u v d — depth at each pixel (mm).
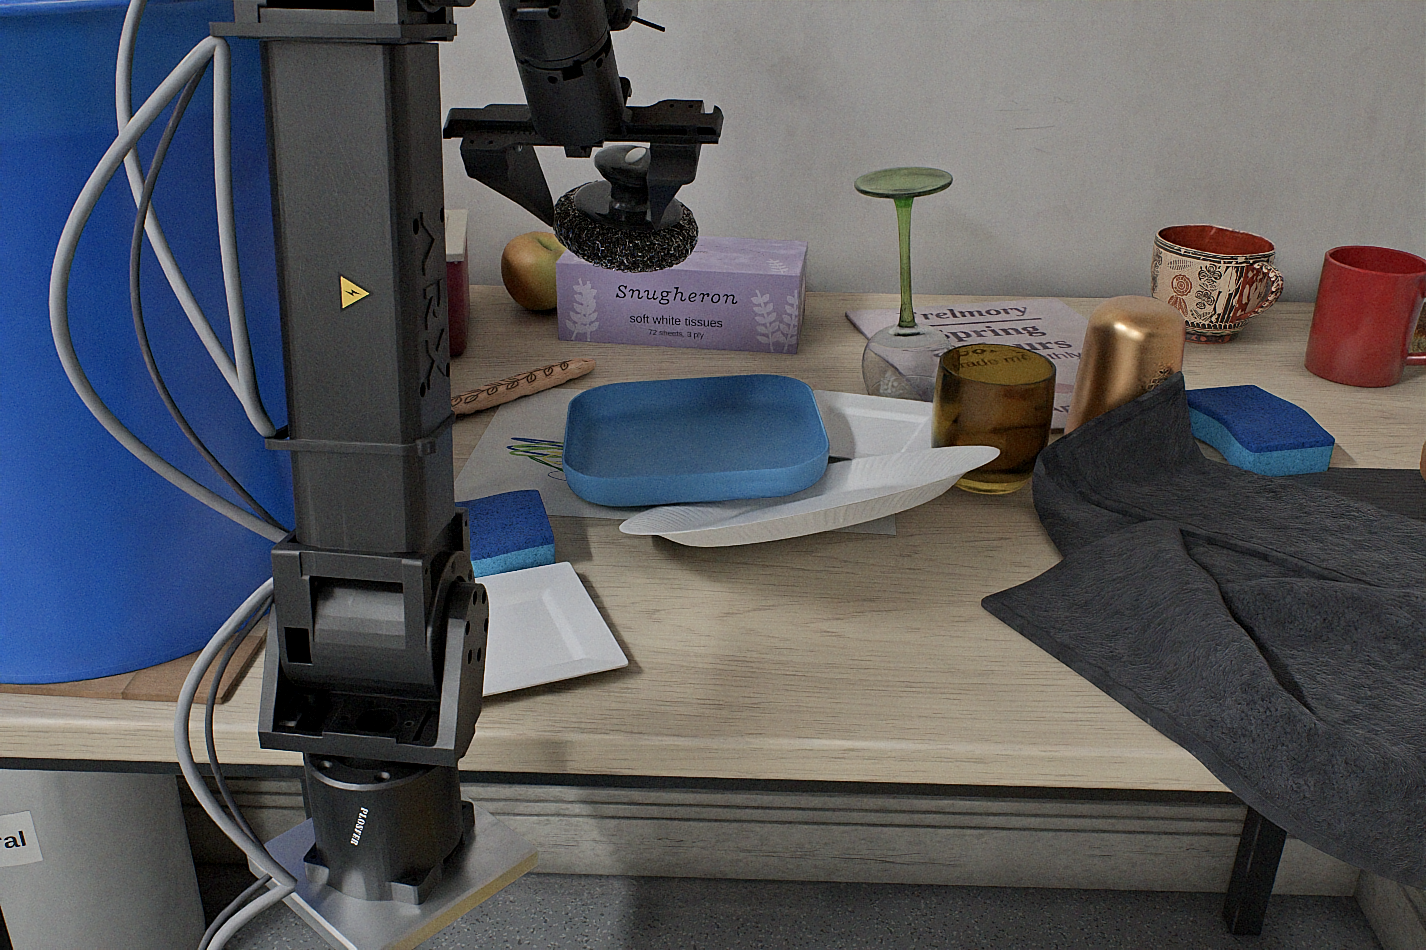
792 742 662
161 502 668
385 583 519
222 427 681
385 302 476
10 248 581
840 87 1221
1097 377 911
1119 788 668
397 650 514
